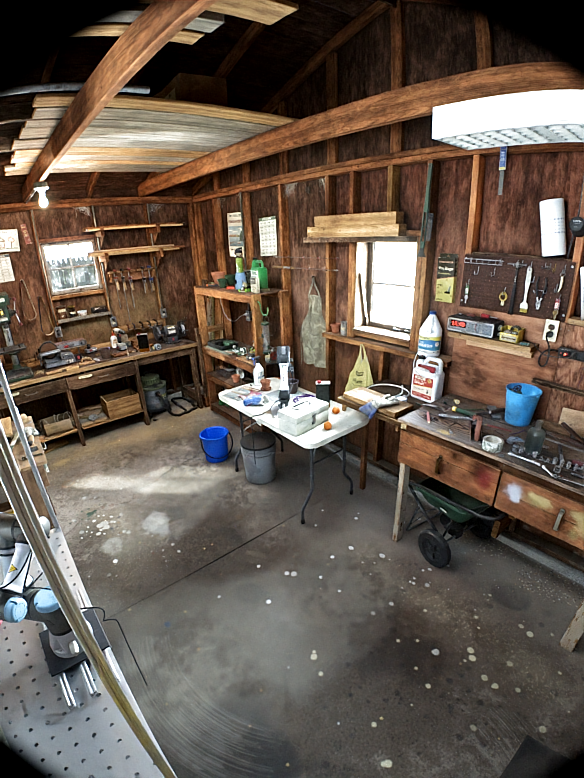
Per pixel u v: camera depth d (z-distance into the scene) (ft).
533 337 6.763
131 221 13.704
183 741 4.970
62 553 4.766
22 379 11.254
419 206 8.002
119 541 8.798
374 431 11.127
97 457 12.319
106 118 5.818
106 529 9.175
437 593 7.281
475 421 6.546
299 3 6.577
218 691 5.683
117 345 13.838
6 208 10.803
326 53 8.208
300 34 7.641
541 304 6.488
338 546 8.542
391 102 5.351
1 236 11.184
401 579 7.643
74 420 12.685
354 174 8.709
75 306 13.419
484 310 7.332
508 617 6.660
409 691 5.592
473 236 7.098
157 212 14.195
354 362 10.923
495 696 5.381
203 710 5.402
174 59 7.549
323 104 8.954
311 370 12.530
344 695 5.595
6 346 12.325
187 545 8.677
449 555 7.491
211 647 6.393
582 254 5.815
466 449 6.494
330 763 4.707
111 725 2.920
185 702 5.508
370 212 9.003
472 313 7.542
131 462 12.001
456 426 7.015
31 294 12.351
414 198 8.027
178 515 9.639
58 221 12.153
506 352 7.125
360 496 10.150
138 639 6.502
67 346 12.410
